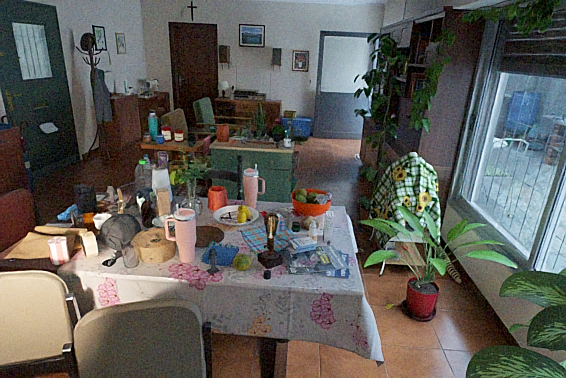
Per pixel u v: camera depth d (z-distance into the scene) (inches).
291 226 79.57
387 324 94.99
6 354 54.64
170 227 72.25
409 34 148.50
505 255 94.54
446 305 103.46
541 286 53.38
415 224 96.78
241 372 78.75
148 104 277.27
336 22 274.20
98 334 46.88
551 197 79.01
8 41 157.72
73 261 62.95
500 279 95.99
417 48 143.74
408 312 99.07
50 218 142.31
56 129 186.48
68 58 197.55
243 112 283.90
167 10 277.32
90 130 221.94
